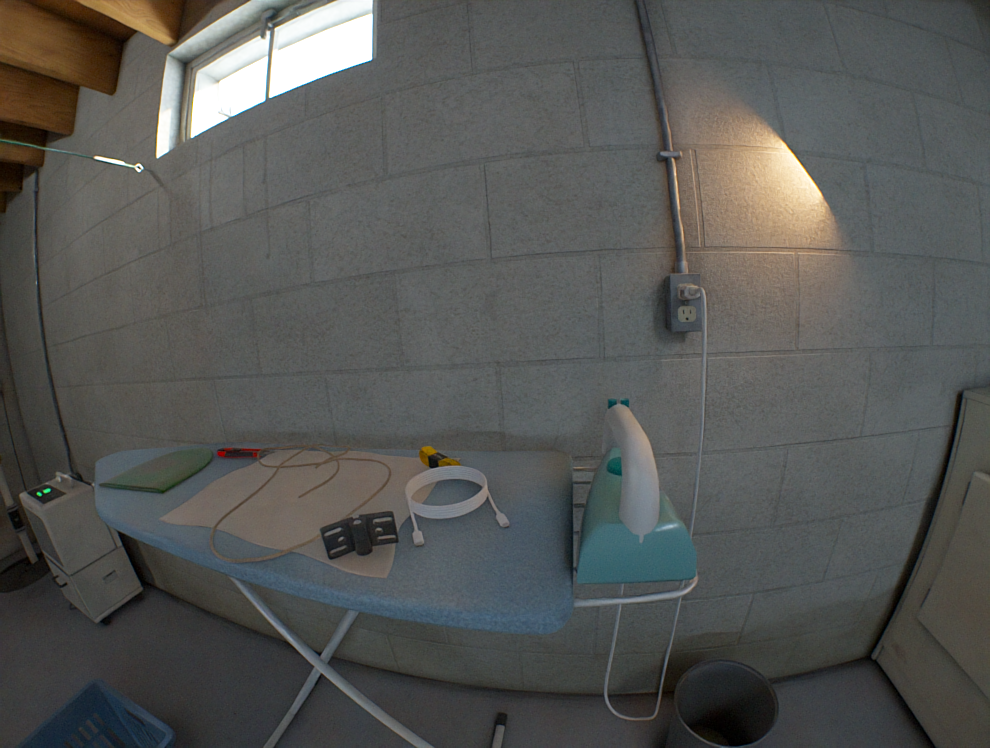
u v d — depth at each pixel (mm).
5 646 608
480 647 900
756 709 572
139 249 870
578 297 682
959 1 307
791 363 626
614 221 643
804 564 693
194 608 1168
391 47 638
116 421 1049
